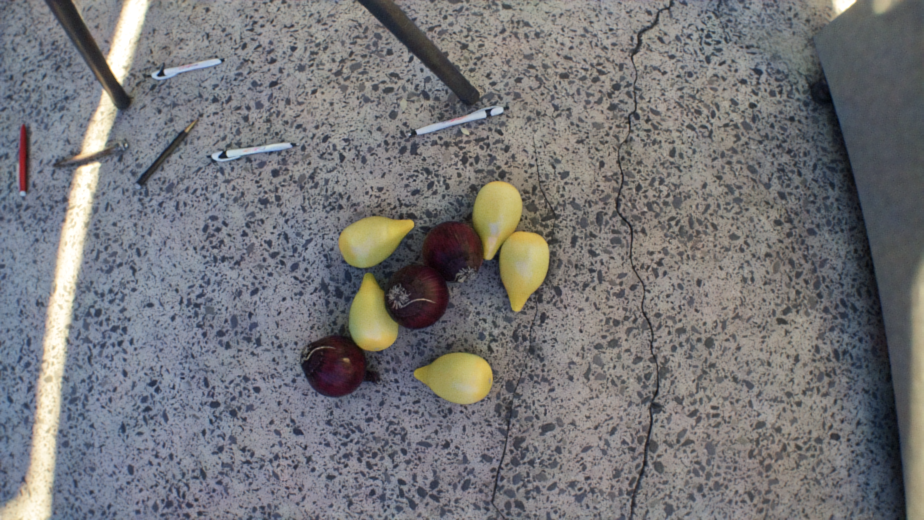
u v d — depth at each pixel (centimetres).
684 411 50.7
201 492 49.2
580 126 57.4
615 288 53.5
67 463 49.7
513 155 56.7
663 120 57.6
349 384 46.0
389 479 49.7
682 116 57.7
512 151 56.8
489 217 49.4
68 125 58.9
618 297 53.3
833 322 52.3
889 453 48.9
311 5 61.7
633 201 55.5
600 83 58.6
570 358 52.1
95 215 56.0
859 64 46.6
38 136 58.7
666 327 52.6
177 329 53.0
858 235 54.4
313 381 45.3
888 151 44.2
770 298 53.0
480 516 48.8
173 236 55.3
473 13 60.9
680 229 54.8
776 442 49.7
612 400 51.1
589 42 59.9
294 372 52.0
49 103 59.7
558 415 50.9
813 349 51.7
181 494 49.2
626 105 58.0
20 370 52.0
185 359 52.3
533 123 57.5
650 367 51.7
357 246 48.4
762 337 52.1
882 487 48.1
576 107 57.9
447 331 52.8
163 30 61.6
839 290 53.1
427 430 50.7
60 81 60.4
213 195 56.3
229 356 52.4
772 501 48.3
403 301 43.8
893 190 44.0
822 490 48.3
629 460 49.7
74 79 60.4
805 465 49.0
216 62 59.5
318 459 50.1
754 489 48.7
